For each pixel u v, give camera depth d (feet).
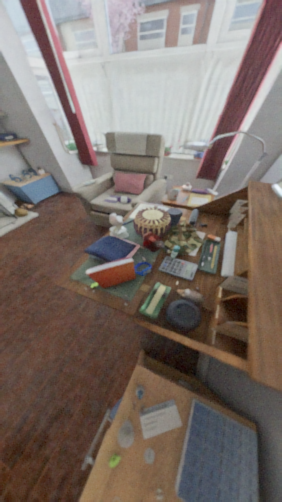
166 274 2.029
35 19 4.096
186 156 6.411
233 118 4.392
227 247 1.999
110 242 2.302
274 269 1.119
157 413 1.387
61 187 8.418
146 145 4.372
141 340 3.263
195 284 1.914
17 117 5.673
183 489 1.080
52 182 8.003
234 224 2.423
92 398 2.634
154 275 2.020
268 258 1.197
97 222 5.745
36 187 7.359
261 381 0.676
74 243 5.516
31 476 2.091
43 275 4.512
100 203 4.991
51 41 4.274
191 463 1.157
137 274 2.033
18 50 4.359
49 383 2.780
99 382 2.782
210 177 6.221
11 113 5.620
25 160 7.539
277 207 1.756
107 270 1.448
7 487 2.033
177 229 2.520
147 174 5.106
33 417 2.482
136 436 1.294
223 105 4.115
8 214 6.580
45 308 3.790
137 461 1.205
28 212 6.891
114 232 2.411
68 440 2.310
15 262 4.890
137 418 1.368
